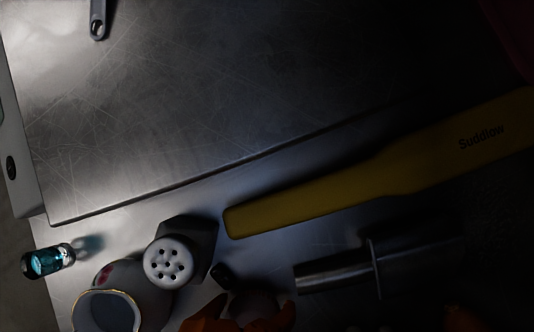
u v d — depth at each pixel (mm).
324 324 198
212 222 261
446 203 142
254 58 165
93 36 231
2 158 364
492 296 109
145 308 241
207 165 183
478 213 124
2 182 1665
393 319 161
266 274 234
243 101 170
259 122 164
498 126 91
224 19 175
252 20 164
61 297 363
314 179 174
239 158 171
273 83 159
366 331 174
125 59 218
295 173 224
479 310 114
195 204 277
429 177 123
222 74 177
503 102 88
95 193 231
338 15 131
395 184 138
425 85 103
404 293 141
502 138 90
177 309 280
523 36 92
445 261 130
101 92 230
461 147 109
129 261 282
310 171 216
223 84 177
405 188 134
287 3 150
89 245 343
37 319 1502
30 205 303
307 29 144
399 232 148
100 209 228
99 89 231
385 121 176
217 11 177
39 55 267
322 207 169
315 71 143
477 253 122
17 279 1587
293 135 152
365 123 187
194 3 186
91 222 343
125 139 217
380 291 154
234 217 206
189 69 190
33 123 268
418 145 128
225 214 211
